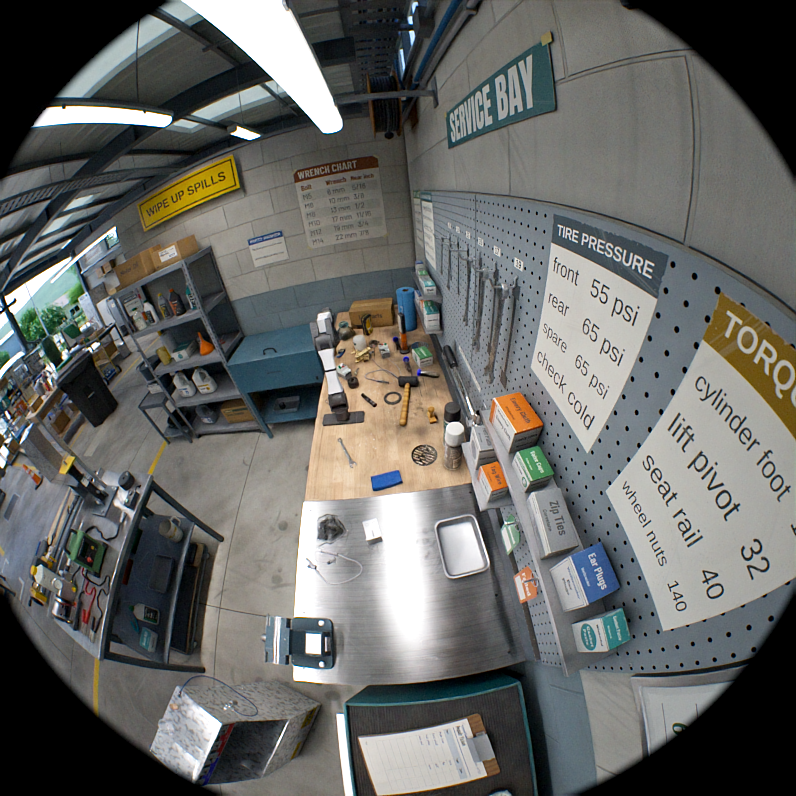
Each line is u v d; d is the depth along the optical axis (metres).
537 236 0.360
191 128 2.911
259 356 1.897
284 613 1.259
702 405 0.137
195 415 2.582
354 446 1.159
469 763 0.218
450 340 1.149
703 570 0.106
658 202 0.151
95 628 0.382
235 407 2.369
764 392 0.075
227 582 1.386
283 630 0.511
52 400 2.228
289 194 1.598
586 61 0.120
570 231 0.278
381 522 0.885
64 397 3.373
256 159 1.380
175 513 1.789
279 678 0.913
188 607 1.111
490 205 0.493
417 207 1.498
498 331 0.523
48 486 1.782
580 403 0.330
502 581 0.676
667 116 0.085
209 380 2.193
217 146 4.030
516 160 0.375
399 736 0.310
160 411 2.919
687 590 0.115
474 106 0.425
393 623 0.617
